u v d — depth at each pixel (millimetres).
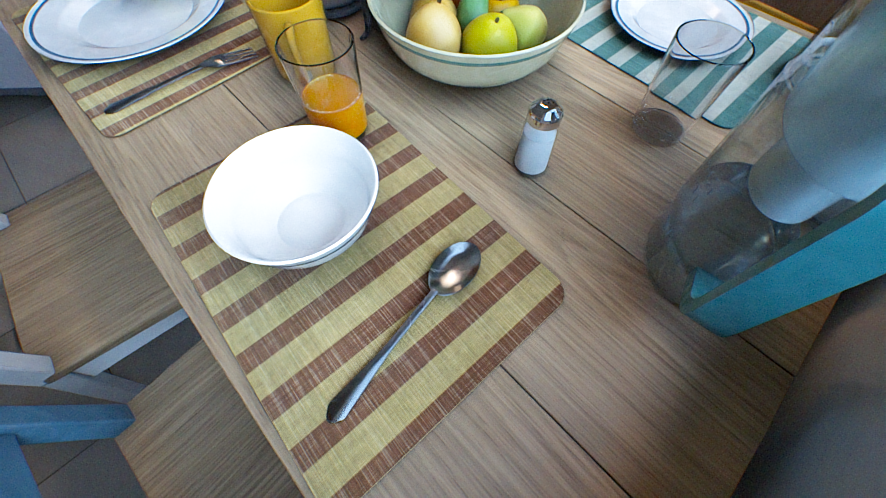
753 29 522
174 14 548
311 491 271
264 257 331
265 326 328
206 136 441
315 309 336
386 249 366
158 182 407
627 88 489
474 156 429
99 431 512
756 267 195
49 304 641
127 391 735
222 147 433
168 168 417
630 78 499
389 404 298
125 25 534
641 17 556
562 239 377
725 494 273
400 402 298
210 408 564
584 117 462
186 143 435
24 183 1326
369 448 283
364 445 283
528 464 281
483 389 306
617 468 280
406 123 454
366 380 302
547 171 420
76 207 739
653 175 418
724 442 289
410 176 411
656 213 393
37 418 437
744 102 473
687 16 558
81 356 600
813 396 330
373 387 304
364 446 283
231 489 514
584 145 439
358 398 297
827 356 354
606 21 558
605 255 368
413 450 285
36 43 488
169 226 377
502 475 277
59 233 710
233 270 354
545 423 295
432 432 291
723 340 328
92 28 530
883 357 298
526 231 381
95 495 881
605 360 319
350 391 299
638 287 352
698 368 316
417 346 320
